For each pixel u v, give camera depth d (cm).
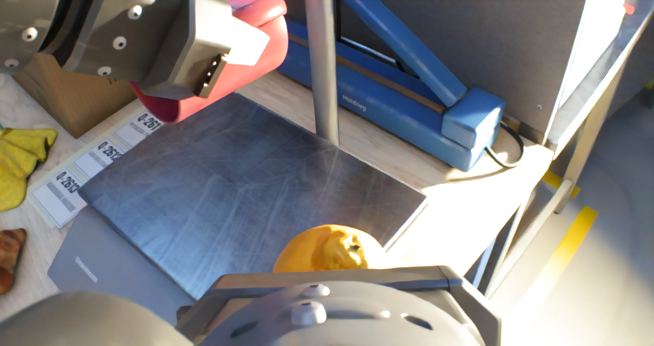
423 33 73.0
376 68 74.8
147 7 20.7
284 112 77.3
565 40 57.0
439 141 65.3
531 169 66.5
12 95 87.0
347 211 50.9
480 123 60.8
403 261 58.7
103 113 78.6
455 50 70.7
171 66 22.0
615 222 159.1
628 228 157.0
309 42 51.4
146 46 22.0
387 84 71.6
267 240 49.3
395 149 70.6
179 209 52.5
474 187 65.2
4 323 5.1
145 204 53.3
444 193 64.9
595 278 146.3
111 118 79.6
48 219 66.4
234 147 58.0
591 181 171.5
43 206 67.8
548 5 55.9
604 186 169.5
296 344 8.2
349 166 54.9
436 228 61.4
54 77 68.7
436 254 59.0
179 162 57.1
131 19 20.6
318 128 60.0
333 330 8.7
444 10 67.7
